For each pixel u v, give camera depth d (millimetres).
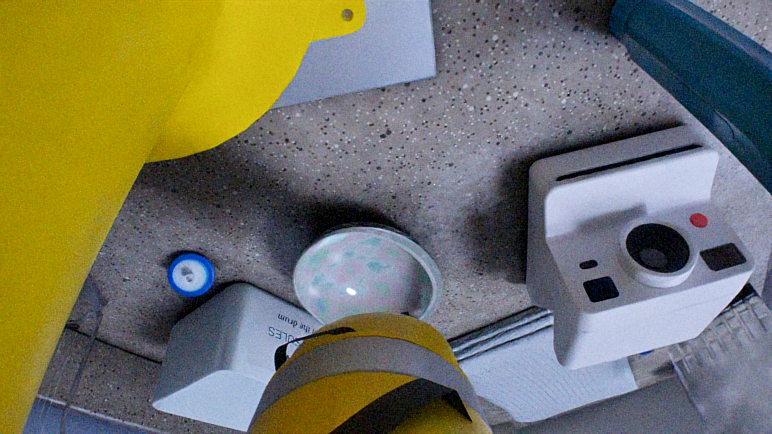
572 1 175
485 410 615
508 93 209
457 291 346
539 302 315
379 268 303
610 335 224
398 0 162
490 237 296
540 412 572
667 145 217
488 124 222
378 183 247
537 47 191
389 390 91
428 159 237
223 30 89
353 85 189
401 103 208
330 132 217
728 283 196
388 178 245
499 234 294
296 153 225
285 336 307
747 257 196
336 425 79
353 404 85
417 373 102
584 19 181
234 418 351
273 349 291
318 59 178
